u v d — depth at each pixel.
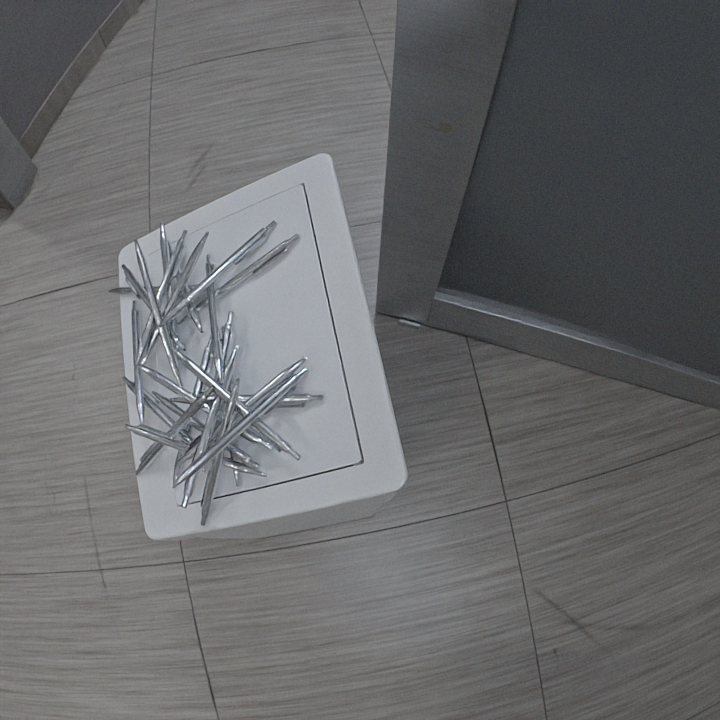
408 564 0.972
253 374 0.470
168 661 0.908
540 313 0.939
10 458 1.024
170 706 0.878
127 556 0.971
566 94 0.484
